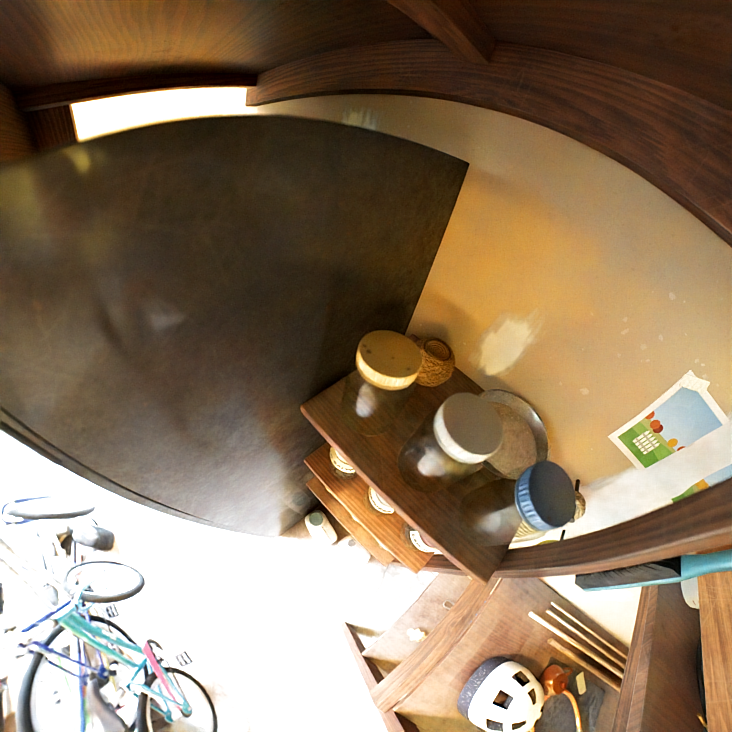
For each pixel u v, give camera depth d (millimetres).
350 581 1178
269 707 498
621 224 167
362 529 630
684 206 94
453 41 110
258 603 976
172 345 153
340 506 666
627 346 218
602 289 220
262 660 719
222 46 166
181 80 243
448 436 206
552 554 167
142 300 117
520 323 327
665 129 64
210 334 175
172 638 640
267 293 193
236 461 331
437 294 413
